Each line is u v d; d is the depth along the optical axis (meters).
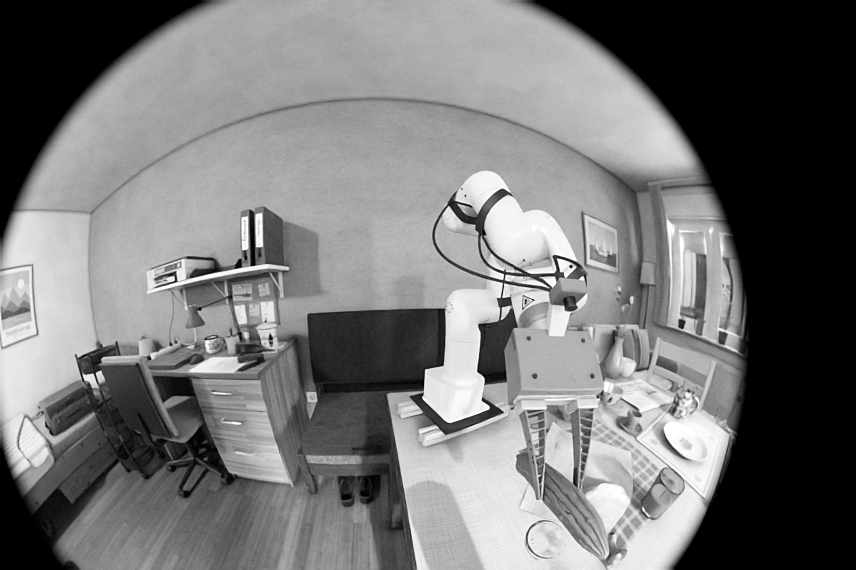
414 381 1.478
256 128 0.998
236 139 1.011
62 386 0.806
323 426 1.000
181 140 0.883
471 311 0.424
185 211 1.146
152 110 0.423
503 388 0.643
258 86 0.662
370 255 1.295
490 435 0.440
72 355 0.994
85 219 0.899
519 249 0.268
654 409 0.303
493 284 0.464
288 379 1.225
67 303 0.899
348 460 0.957
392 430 0.502
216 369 0.897
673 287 0.829
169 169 1.012
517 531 0.206
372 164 1.128
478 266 1.311
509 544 0.190
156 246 1.200
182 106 0.550
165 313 1.357
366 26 0.318
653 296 1.130
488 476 0.329
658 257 0.872
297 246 1.271
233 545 0.644
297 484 1.097
